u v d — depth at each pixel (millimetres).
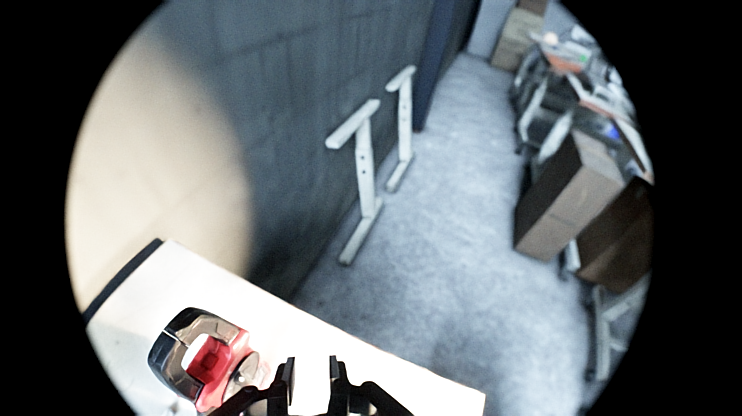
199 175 472
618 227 1160
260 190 676
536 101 2144
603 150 1152
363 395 163
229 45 415
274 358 321
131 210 365
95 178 294
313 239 1191
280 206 804
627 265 1194
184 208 466
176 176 425
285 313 362
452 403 304
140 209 380
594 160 1060
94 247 320
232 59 435
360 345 343
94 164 286
